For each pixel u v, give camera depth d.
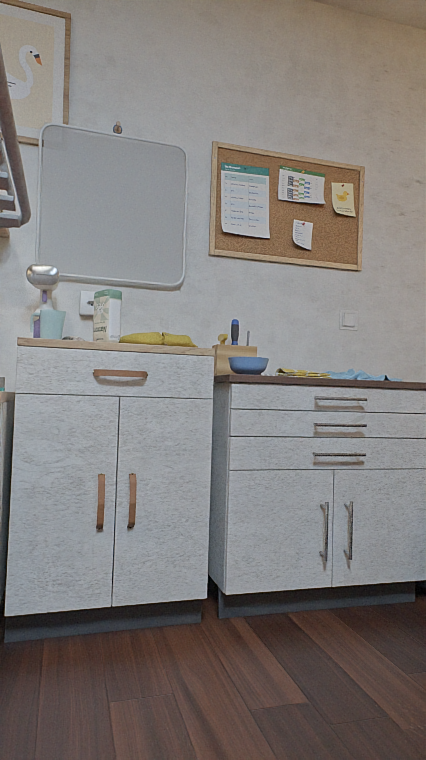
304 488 1.768
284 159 2.196
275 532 1.736
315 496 1.779
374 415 1.850
